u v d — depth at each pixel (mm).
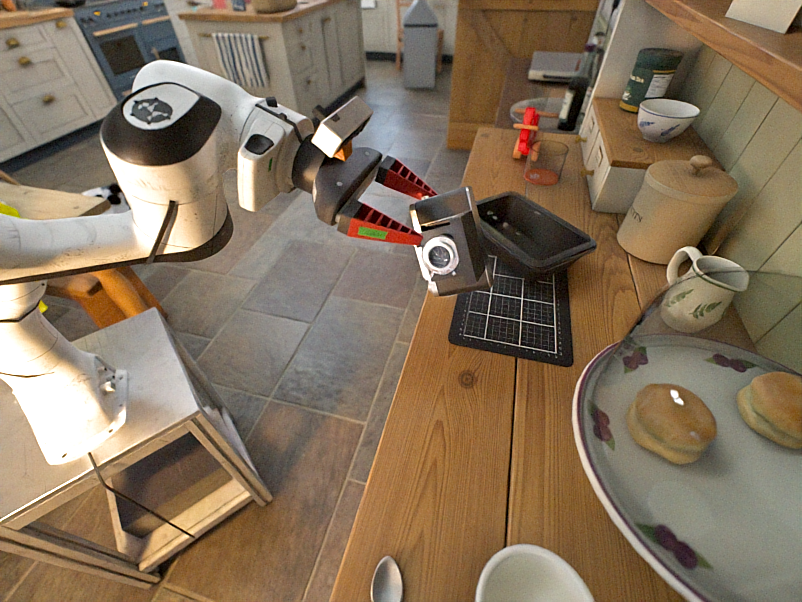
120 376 825
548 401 467
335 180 387
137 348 890
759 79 325
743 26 396
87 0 3457
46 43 2976
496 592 323
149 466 1058
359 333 1721
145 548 1002
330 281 1981
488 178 886
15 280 351
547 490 393
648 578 338
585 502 384
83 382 718
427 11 3824
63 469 690
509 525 371
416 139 3309
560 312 571
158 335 918
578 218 758
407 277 1993
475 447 427
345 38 3737
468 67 2680
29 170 2999
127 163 322
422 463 415
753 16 403
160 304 1880
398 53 4802
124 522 958
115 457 708
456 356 518
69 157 3165
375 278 1992
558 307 579
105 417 728
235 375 1569
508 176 892
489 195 830
